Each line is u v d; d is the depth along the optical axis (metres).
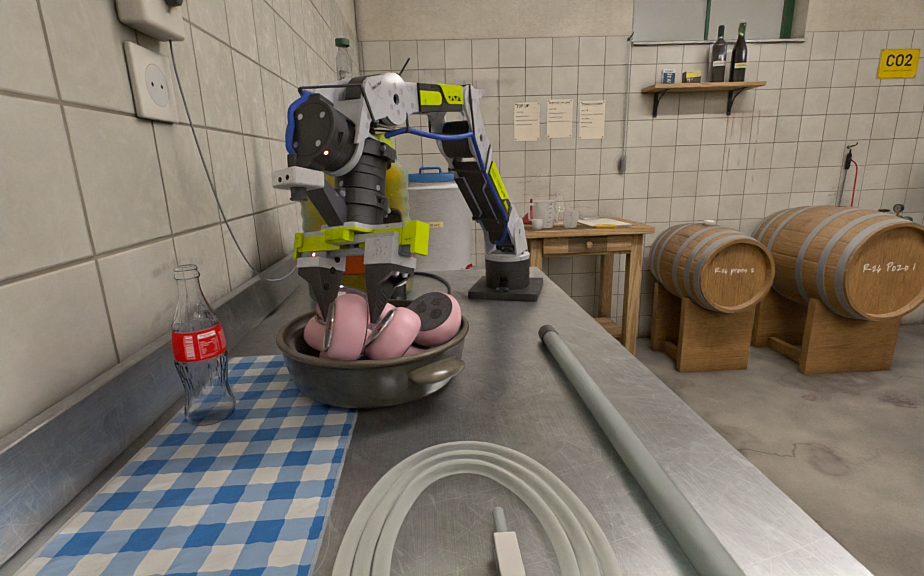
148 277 0.567
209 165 0.739
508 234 0.932
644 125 2.713
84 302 0.461
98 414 0.435
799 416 2.064
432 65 2.573
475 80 2.604
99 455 0.434
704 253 2.290
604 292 2.812
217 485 0.414
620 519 0.360
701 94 2.689
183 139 0.663
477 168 0.773
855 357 2.445
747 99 2.709
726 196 2.842
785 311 2.772
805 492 1.600
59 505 0.386
